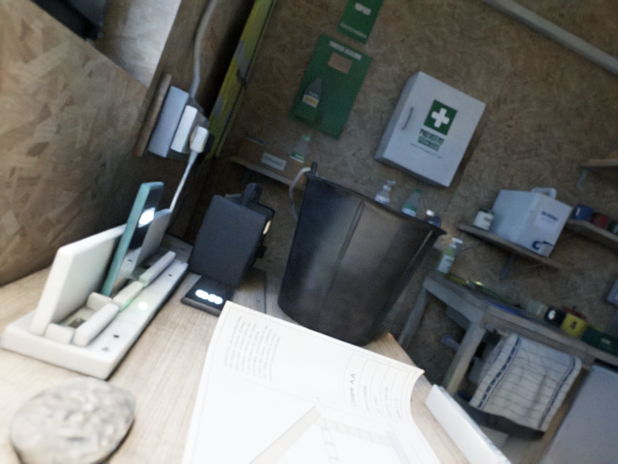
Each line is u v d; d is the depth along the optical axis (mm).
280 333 537
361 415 502
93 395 300
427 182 1925
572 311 1967
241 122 1810
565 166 2014
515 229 1750
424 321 2060
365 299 713
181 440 335
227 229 760
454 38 1856
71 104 453
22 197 431
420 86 1723
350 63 1811
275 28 1764
